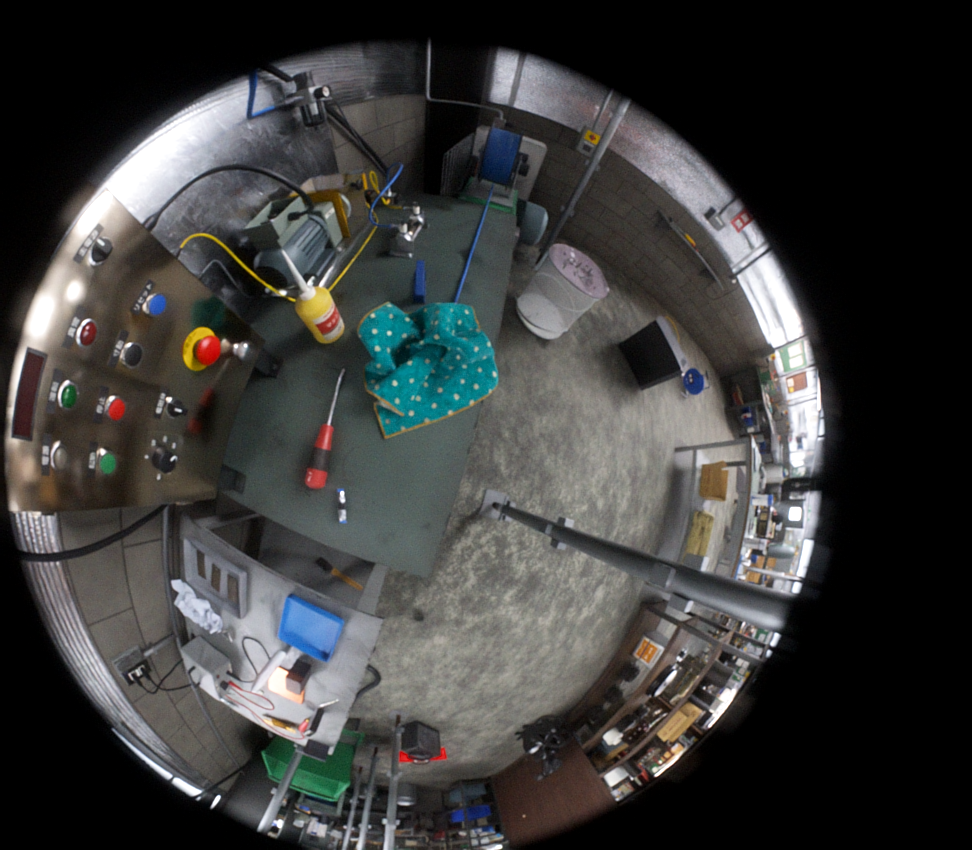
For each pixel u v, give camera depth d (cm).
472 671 111.3
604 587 115.3
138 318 10.6
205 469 29.8
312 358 42.4
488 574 118.0
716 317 79.4
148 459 17.7
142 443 16.4
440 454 40.7
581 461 123.1
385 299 43.4
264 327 43.3
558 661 110.1
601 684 96.7
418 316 40.8
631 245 101.8
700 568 13.4
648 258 100.2
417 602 116.8
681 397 127.5
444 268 44.3
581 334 130.6
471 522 120.6
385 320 36.2
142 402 15.2
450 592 117.2
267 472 40.5
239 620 37.4
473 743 100.2
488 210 47.0
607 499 120.9
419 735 89.4
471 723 104.5
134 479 15.4
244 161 13.7
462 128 56.9
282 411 41.5
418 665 112.3
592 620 112.9
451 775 90.1
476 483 122.4
